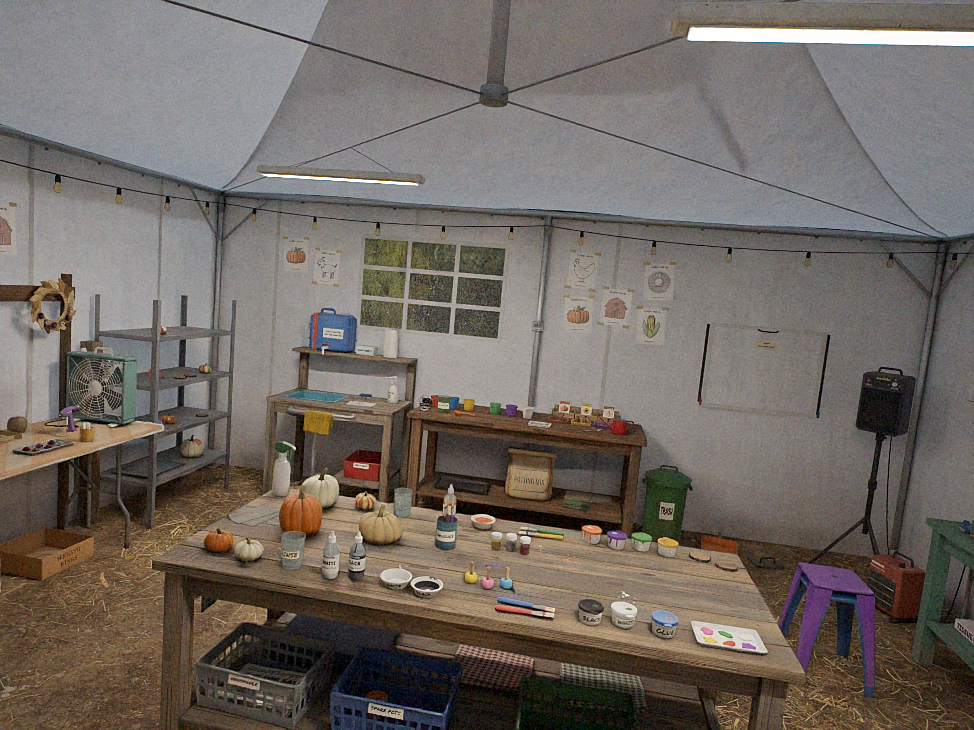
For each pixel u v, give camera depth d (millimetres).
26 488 3796
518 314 5049
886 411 4199
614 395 4970
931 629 3228
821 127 3546
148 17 2718
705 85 3377
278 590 2030
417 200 5020
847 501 4742
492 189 4538
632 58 3286
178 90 3350
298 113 4119
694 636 1916
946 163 3187
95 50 2789
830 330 4656
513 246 5003
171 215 4817
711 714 2477
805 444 4759
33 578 3404
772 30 1134
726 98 3433
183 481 5135
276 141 4423
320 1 3377
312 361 5389
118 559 3705
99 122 3463
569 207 4793
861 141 3589
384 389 5298
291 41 3506
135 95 3253
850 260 4591
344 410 4719
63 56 2759
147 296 4651
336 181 4814
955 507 4035
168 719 2176
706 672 1862
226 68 3359
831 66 3112
